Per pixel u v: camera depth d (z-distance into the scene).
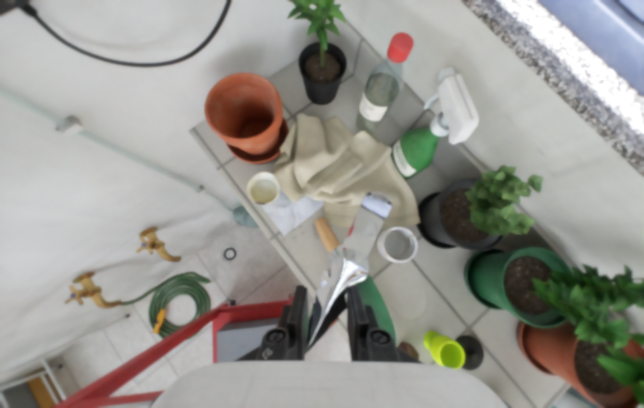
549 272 0.388
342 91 0.544
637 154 0.240
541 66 0.257
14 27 0.244
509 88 0.310
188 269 1.275
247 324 0.985
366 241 0.178
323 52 0.430
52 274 0.616
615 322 0.253
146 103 0.404
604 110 0.248
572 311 0.282
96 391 0.462
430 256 0.482
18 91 0.286
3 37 0.245
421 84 0.424
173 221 0.814
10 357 0.845
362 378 0.065
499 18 0.265
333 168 0.490
